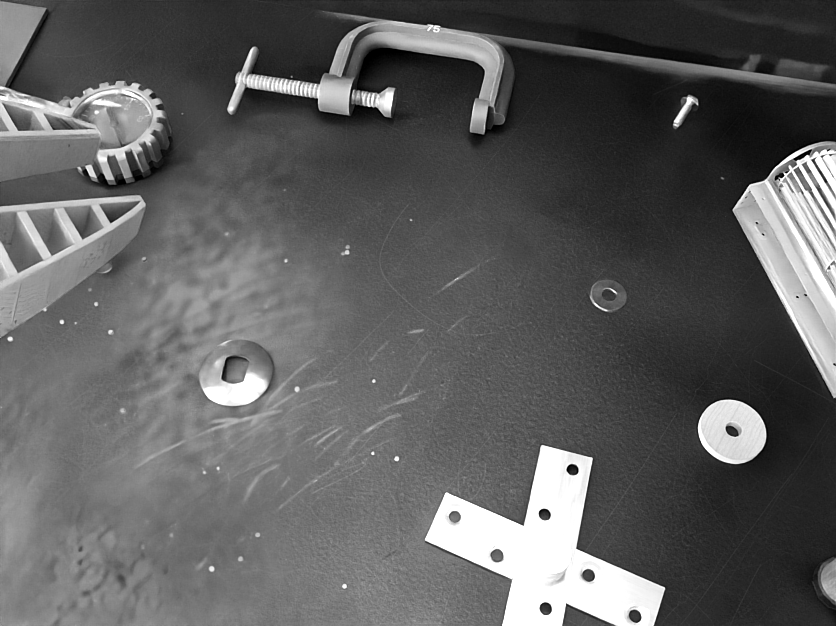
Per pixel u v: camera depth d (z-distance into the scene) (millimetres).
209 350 598
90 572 530
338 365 593
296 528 542
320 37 731
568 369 591
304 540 539
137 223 331
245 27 736
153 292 619
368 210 651
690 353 597
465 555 529
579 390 584
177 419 575
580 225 645
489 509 548
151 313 611
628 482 555
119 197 325
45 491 553
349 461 562
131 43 728
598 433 570
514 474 558
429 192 658
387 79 710
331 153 675
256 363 588
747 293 618
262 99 700
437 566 532
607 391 584
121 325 607
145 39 730
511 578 523
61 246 310
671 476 557
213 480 556
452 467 560
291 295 618
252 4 748
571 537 528
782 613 519
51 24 738
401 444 567
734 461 558
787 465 560
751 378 588
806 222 607
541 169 668
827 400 581
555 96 701
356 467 560
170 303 615
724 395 583
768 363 593
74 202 313
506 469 559
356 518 545
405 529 542
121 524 544
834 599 512
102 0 751
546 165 670
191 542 538
